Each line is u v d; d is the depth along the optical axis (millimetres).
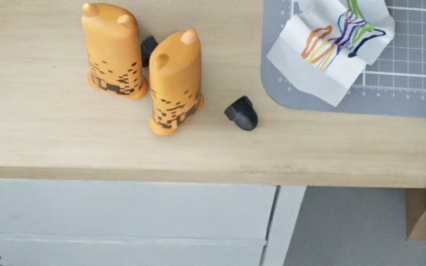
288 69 805
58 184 822
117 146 792
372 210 1211
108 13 710
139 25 821
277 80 807
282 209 868
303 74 808
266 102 804
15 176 807
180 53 703
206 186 820
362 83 807
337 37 810
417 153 795
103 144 792
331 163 791
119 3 826
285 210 870
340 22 813
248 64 813
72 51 814
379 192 1217
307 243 1198
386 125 801
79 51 814
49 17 822
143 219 898
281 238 941
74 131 795
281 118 801
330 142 796
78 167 788
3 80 806
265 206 861
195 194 838
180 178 805
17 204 868
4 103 800
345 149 795
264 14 822
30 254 1003
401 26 822
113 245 970
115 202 859
